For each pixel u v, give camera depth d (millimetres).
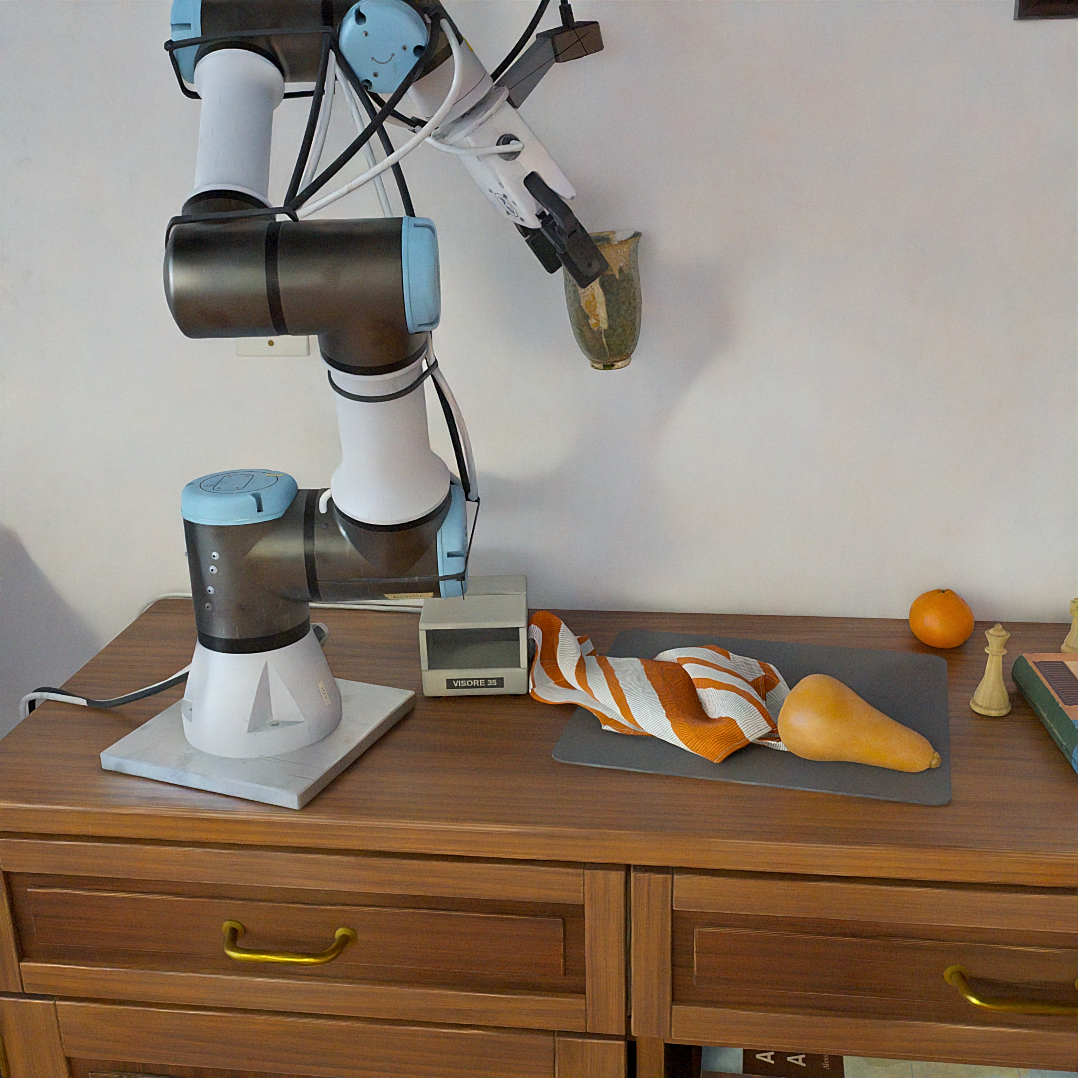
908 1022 939
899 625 1260
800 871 911
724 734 999
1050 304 1167
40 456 1349
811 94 1136
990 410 1205
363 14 906
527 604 1211
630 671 1102
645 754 1021
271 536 974
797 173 1159
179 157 1228
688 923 944
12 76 1224
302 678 1018
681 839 915
